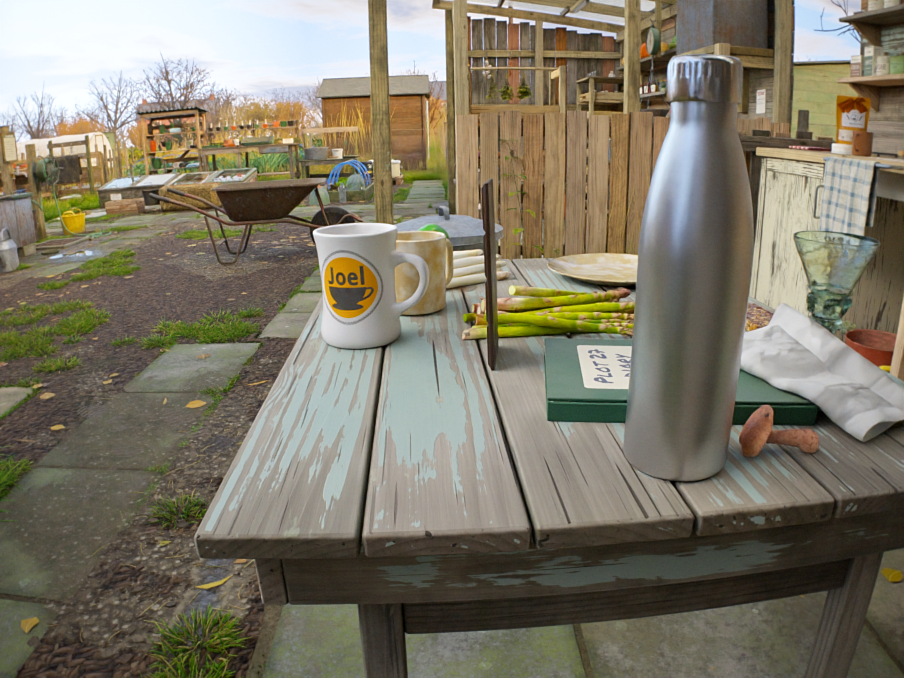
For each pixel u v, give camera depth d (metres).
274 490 0.407
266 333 3.129
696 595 0.464
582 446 0.458
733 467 0.419
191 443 2.002
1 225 5.418
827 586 0.472
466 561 0.404
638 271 0.397
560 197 3.635
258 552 0.361
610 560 0.410
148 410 2.251
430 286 0.780
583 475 0.419
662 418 0.394
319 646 1.173
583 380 0.528
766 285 2.759
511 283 0.947
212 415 2.209
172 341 3.021
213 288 4.110
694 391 0.381
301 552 0.362
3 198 5.385
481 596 0.414
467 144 3.540
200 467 1.856
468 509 0.384
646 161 3.575
